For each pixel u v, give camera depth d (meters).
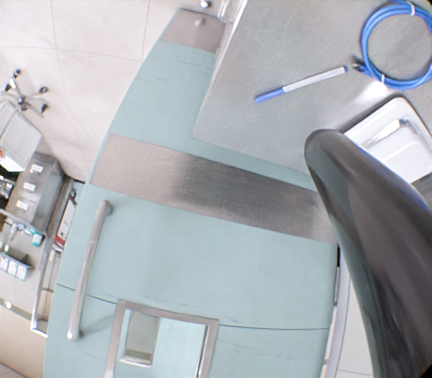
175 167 0.645
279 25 0.248
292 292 0.587
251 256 0.602
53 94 1.641
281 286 0.587
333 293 0.611
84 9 0.985
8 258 2.226
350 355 0.452
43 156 2.602
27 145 2.036
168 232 0.577
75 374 0.382
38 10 0.942
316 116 0.371
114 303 0.483
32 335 2.124
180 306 0.516
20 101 1.539
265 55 0.294
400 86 0.257
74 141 2.240
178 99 0.738
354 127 0.353
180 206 0.608
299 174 0.738
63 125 2.014
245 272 0.582
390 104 0.288
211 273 0.563
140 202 0.588
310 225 0.676
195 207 0.616
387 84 0.260
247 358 0.494
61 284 0.464
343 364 0.457
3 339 1.929
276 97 0.356
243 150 0.494
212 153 0.690
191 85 0.774
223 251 0.590
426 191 0.387
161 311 0.499
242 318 0.534
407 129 0.286
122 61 1.330
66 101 1.709
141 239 0.555
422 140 0.291
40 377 1.888
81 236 0.520
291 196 0.698
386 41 0.215
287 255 0.625
